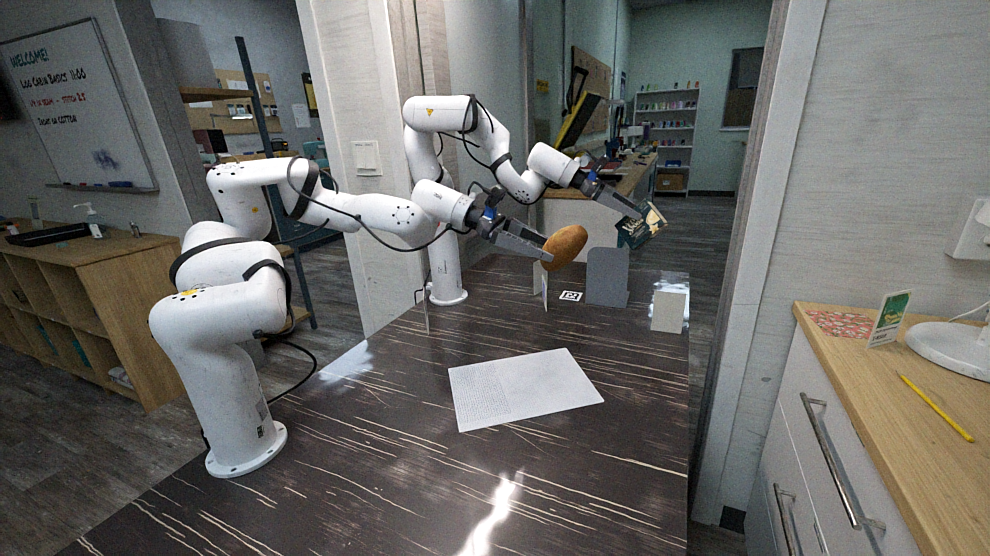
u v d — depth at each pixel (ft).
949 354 2.234
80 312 6.409
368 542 1.760
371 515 1.882
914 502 1.493
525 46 6.325
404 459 2.191
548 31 8.711
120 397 6.826
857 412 1.955
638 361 2.973
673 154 21.059
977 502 1.483
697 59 19.184
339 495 1.993
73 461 5.507
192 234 2.272
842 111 2.646
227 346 2.087
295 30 15.463
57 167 7.216
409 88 4.025
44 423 6.276
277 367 7.494
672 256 12.432
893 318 2.417
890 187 2.689
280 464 2.194
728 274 3.452
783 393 3.249
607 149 13.231
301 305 10.112
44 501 4.913
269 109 14.801
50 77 6.240
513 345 3.259
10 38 6.378
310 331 8.783
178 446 5.690
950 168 2.537
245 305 1.933
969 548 1.332
